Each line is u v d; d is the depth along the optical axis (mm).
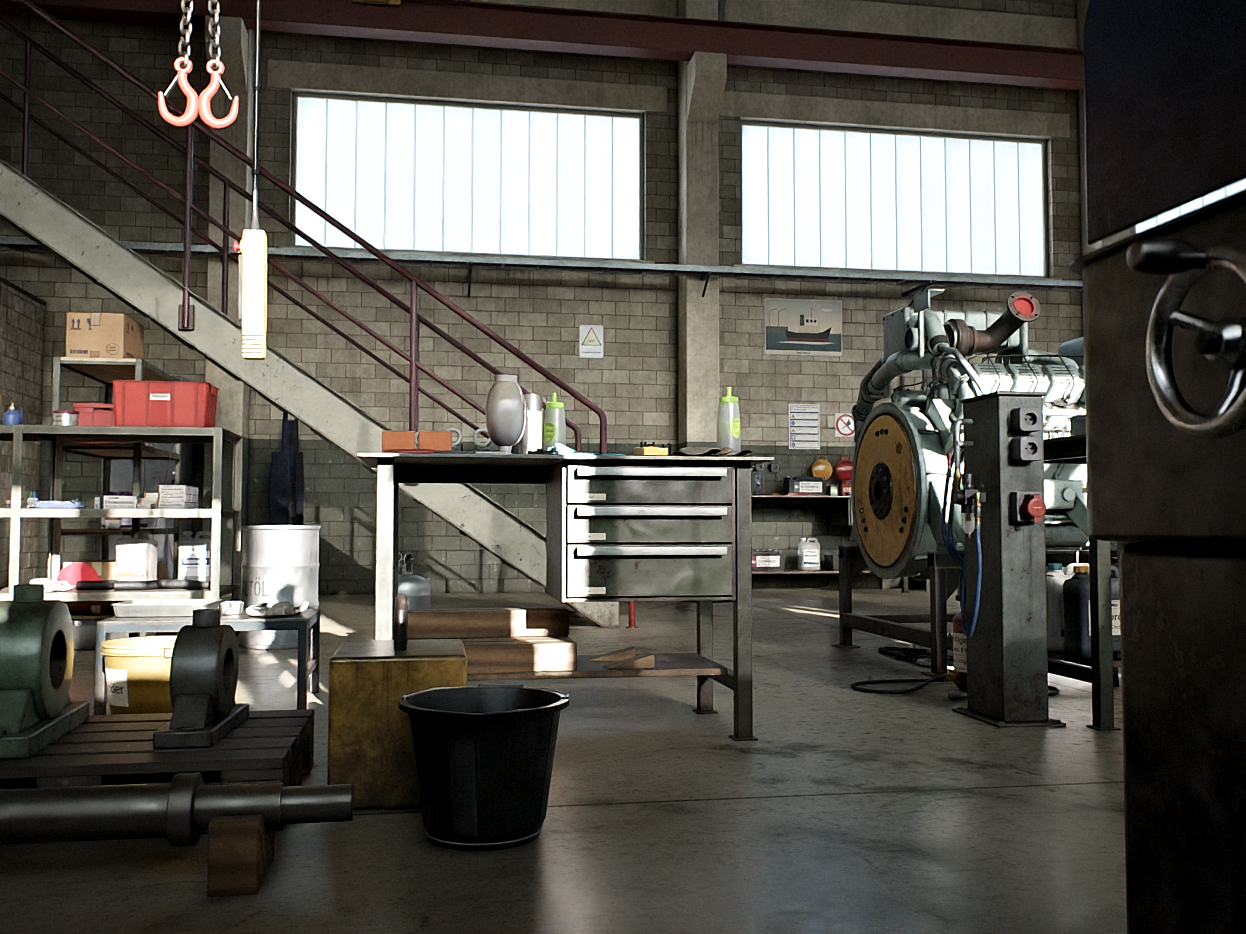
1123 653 858
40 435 5684
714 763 2865
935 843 2150
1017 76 10324
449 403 9882
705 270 9740
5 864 2015
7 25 7248
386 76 9920
